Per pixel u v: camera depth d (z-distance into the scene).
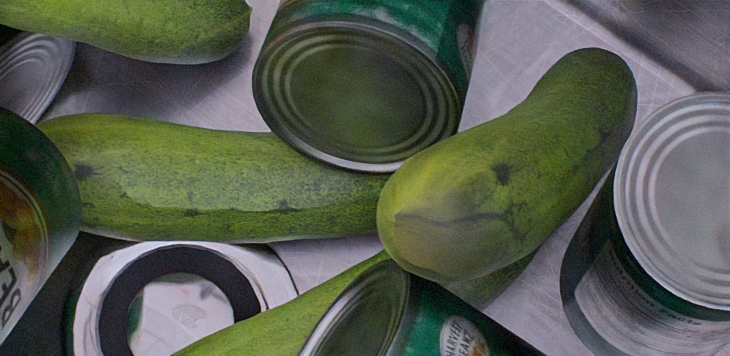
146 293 0.525
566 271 0.516
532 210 0.431
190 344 0.488
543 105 0.478
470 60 0.477
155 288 0.525
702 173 0.432
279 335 0.481
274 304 0.526
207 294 0.525
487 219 0.415
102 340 0.521
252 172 0.501
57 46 0.519
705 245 0.425
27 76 0.515
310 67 0.468
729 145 0.435
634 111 0.517
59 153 0.476
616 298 0.459
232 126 0.549
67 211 0.476
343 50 0.459
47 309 0.525
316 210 0.504
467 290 0.492
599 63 0.516
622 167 0.430
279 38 0.458
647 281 0.425
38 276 0.460
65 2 0.456
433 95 0.465
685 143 0.435
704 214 0.428
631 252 0.422
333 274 0.532
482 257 0.419
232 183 0.499
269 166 0.503
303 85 0.475
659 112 0.436
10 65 0.497
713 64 0.537
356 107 0.477
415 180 0.417
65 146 0.496
